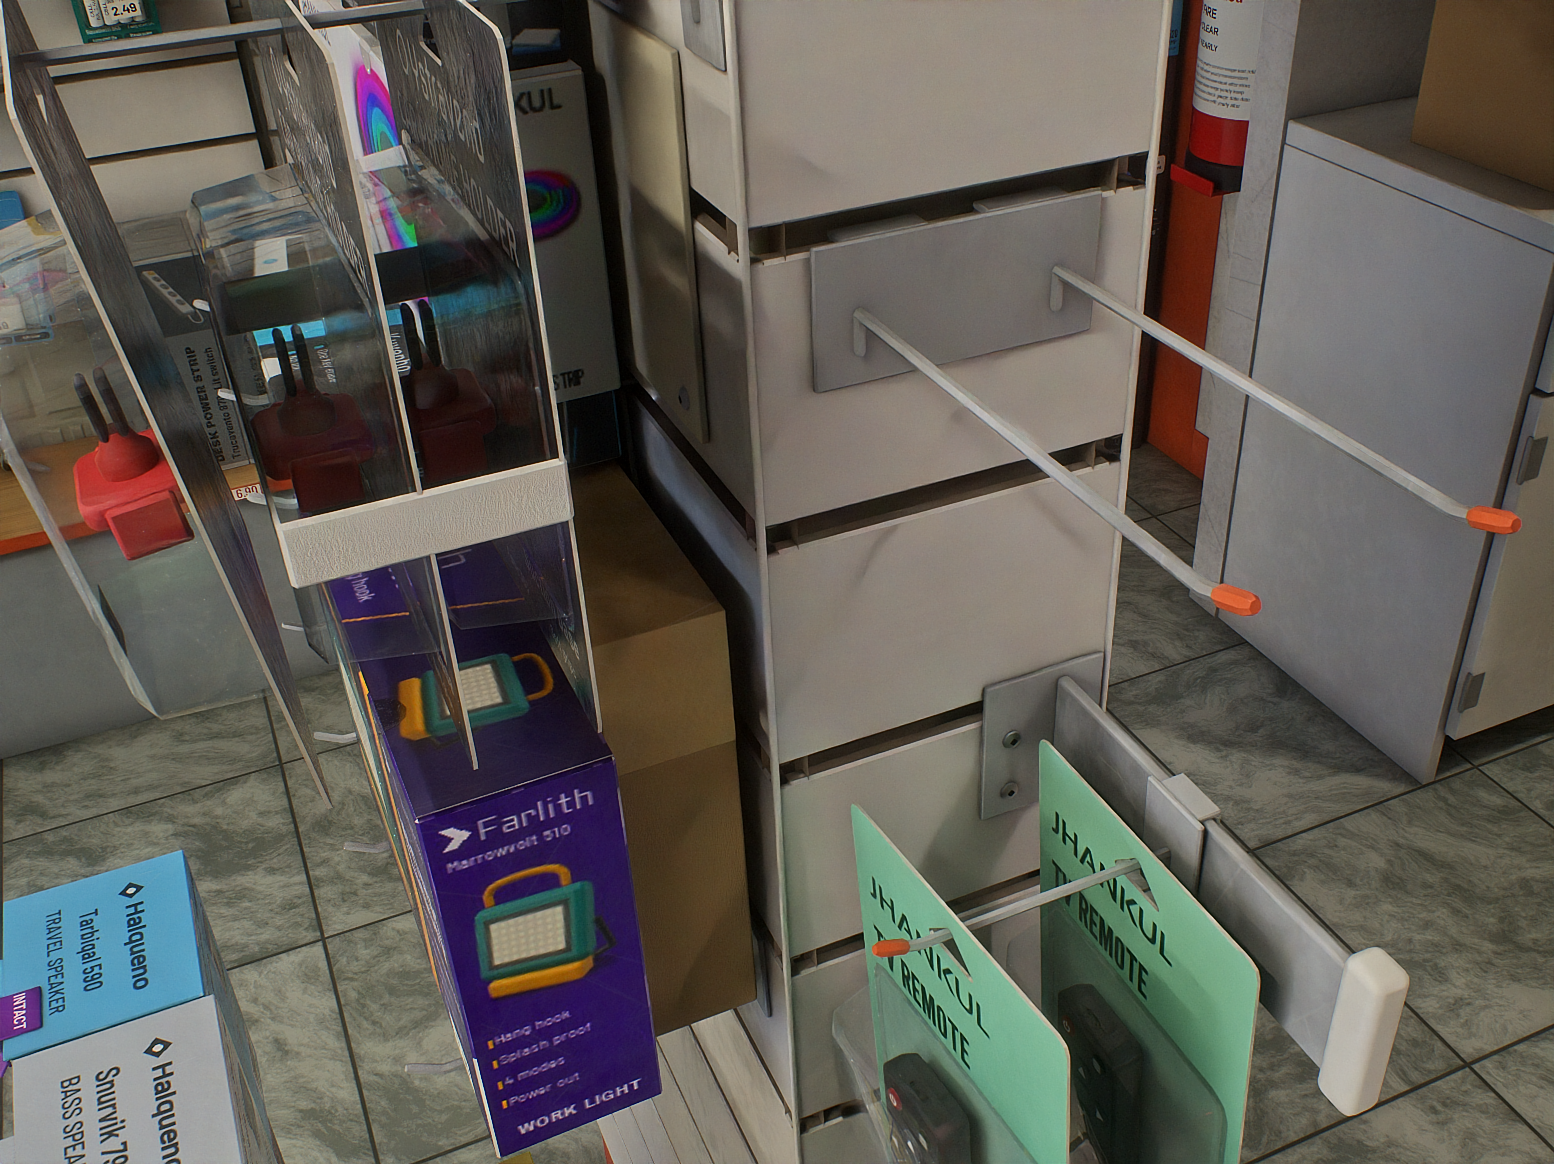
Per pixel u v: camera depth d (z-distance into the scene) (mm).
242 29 370
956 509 519
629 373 609
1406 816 1787
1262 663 2045
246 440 1944
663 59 449
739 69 410
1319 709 1959
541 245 529
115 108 1847
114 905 731
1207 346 2357
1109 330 507
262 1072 1545
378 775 623
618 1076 569
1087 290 466
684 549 583
